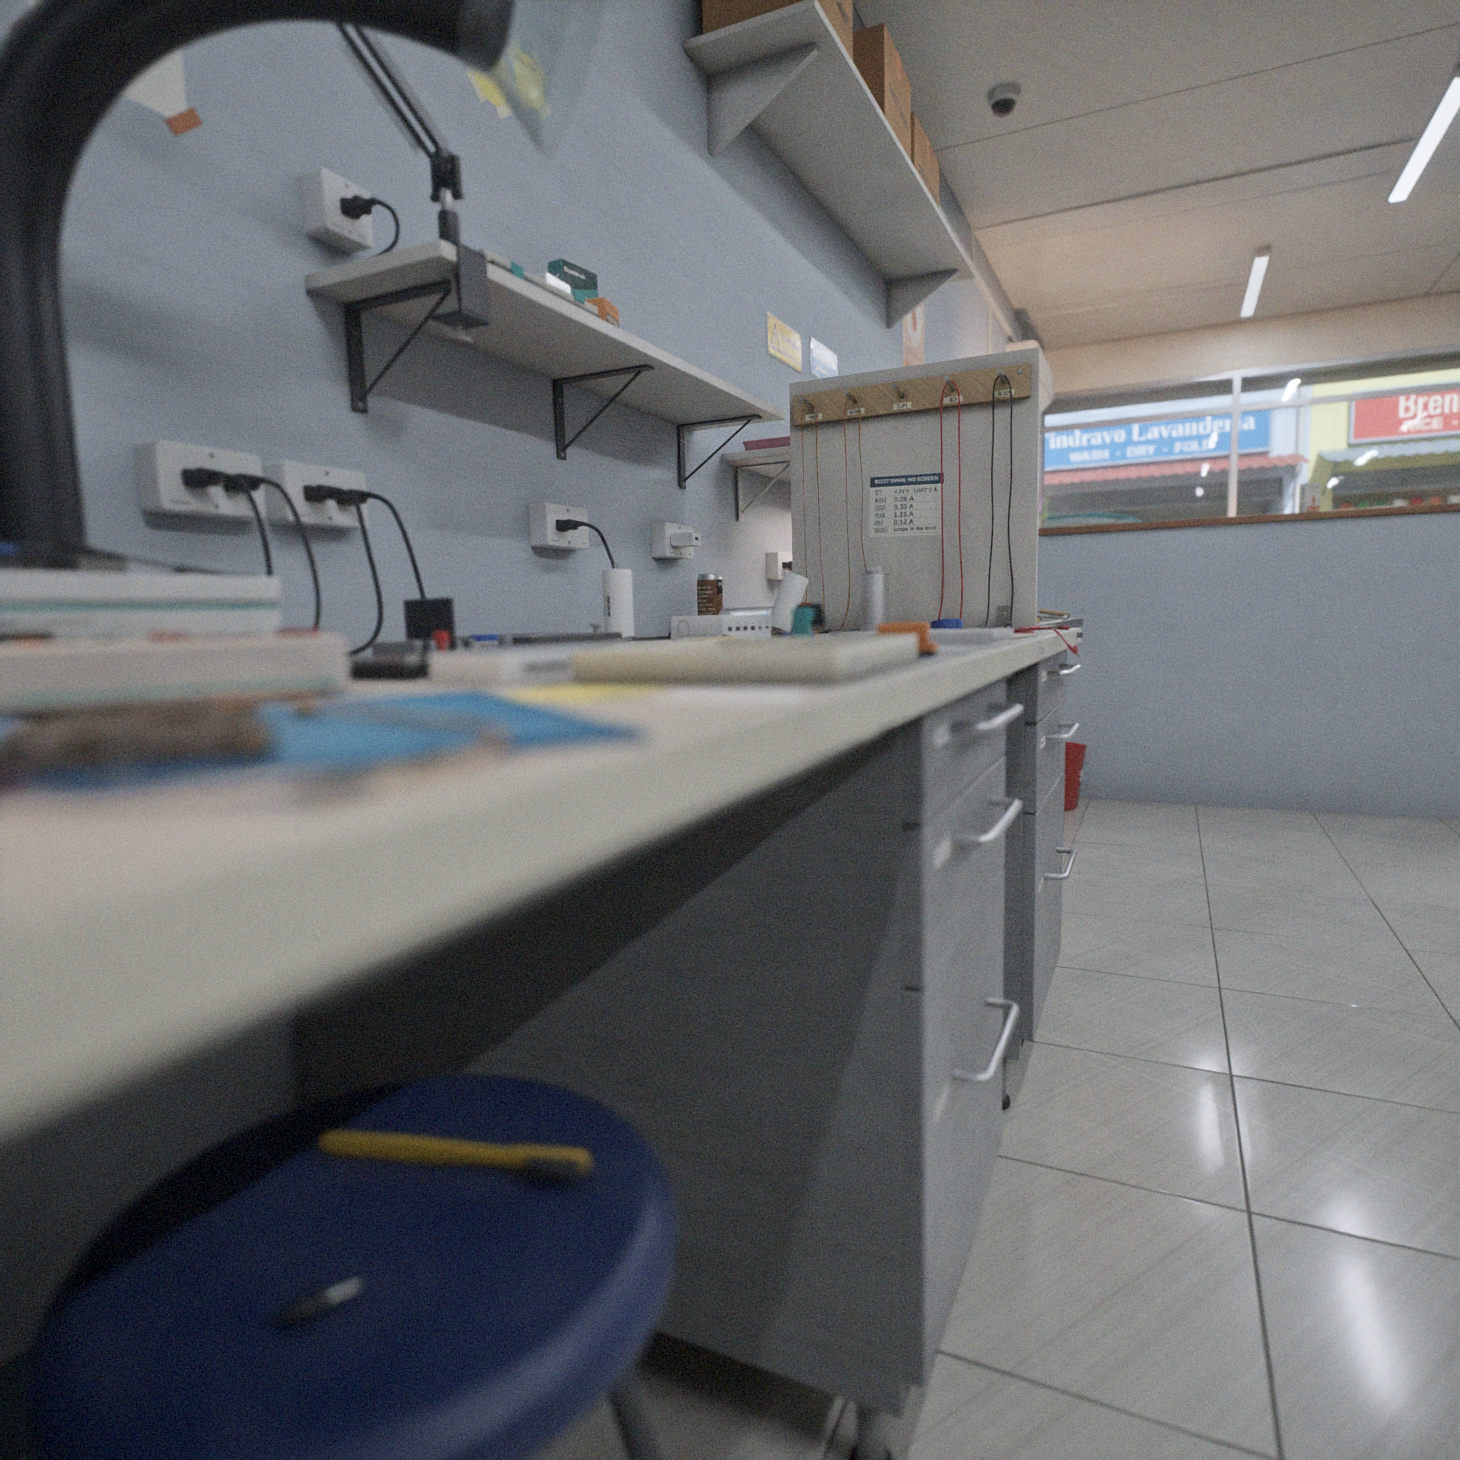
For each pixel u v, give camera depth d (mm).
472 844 221
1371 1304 1070
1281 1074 1594
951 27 3050
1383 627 3390
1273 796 3612
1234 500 6469
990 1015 1070
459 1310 433
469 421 1391
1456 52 3268
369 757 266
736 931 832
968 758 905
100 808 216
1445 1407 931
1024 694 1392
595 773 267
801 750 419
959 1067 909
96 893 146
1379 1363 987
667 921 863
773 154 2393
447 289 1112
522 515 1511
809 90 2109
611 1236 483
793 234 2532
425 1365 402
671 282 1932
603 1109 610
